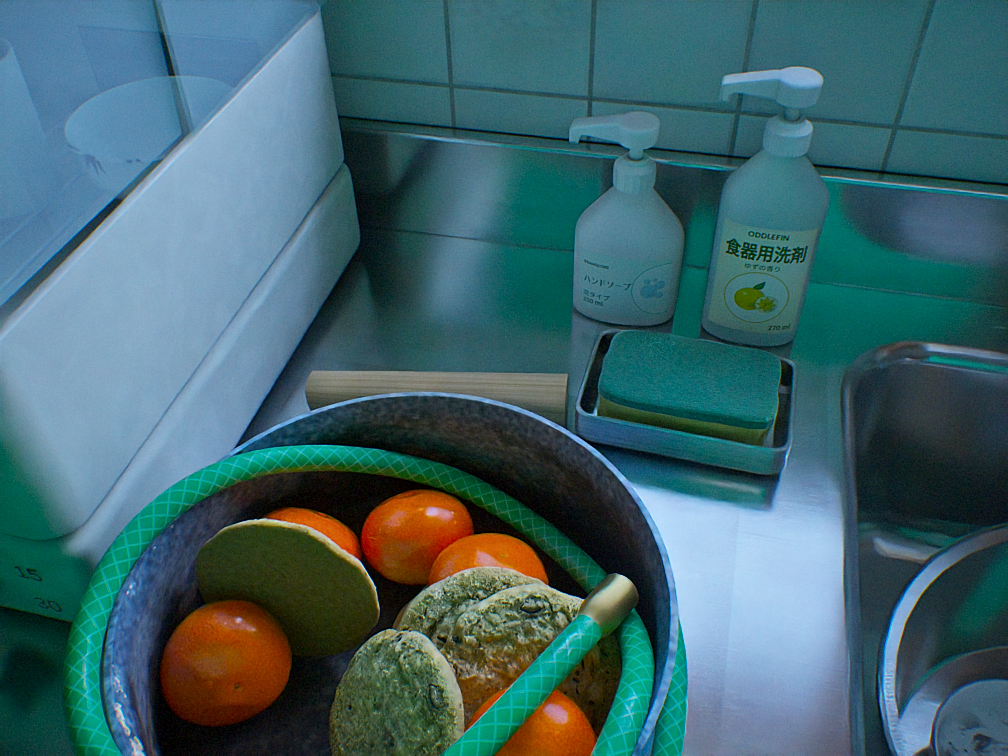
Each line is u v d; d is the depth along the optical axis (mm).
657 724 458
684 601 521
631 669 395
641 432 581
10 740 473
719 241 632
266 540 449
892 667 573
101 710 380
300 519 495
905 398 696
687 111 673
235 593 477
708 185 693
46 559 459
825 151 667
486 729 370
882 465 746
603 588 430
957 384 678
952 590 645
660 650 411
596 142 709
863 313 699
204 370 548
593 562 484
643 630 428
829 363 660
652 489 581
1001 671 687
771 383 584
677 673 473
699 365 599
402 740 404
